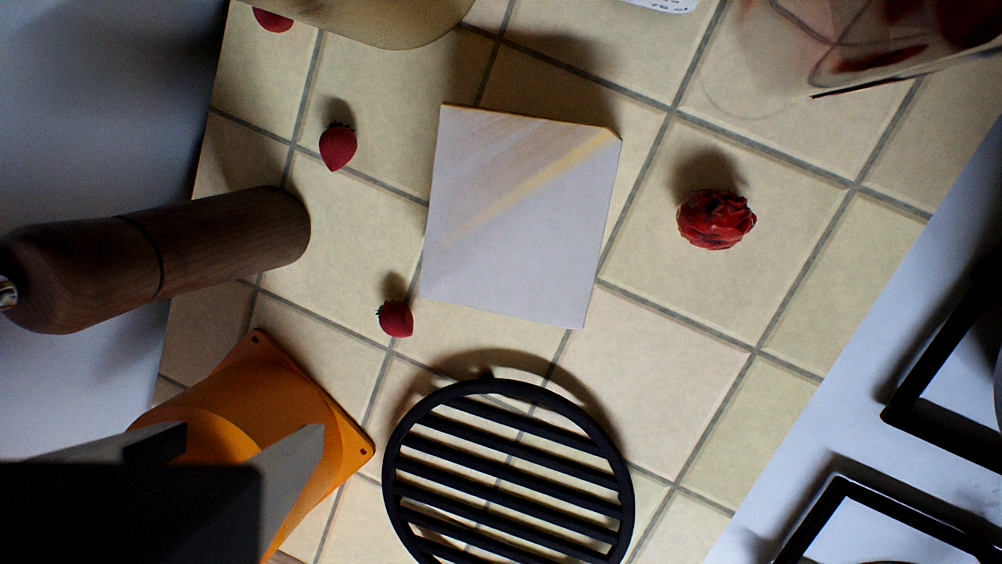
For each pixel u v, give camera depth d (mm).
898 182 291
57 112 299
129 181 363
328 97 343
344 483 419
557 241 291
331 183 357
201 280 284
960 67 273
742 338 329
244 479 76
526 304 305
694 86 299
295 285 383
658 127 308
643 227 324
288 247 346
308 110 348
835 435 375
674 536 373
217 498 68
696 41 294
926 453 366
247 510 75
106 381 422
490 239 299
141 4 318
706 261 322
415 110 334
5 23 258
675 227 321
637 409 355
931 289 340
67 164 317
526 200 288
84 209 340
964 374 349
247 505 75
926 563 385
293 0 204
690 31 293
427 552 397
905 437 366
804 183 301
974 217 325
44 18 273
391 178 348
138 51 329
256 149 362
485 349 366
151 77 345
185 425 194
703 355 337
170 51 350
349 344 386
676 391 346
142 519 60
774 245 312
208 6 363
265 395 362
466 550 412
